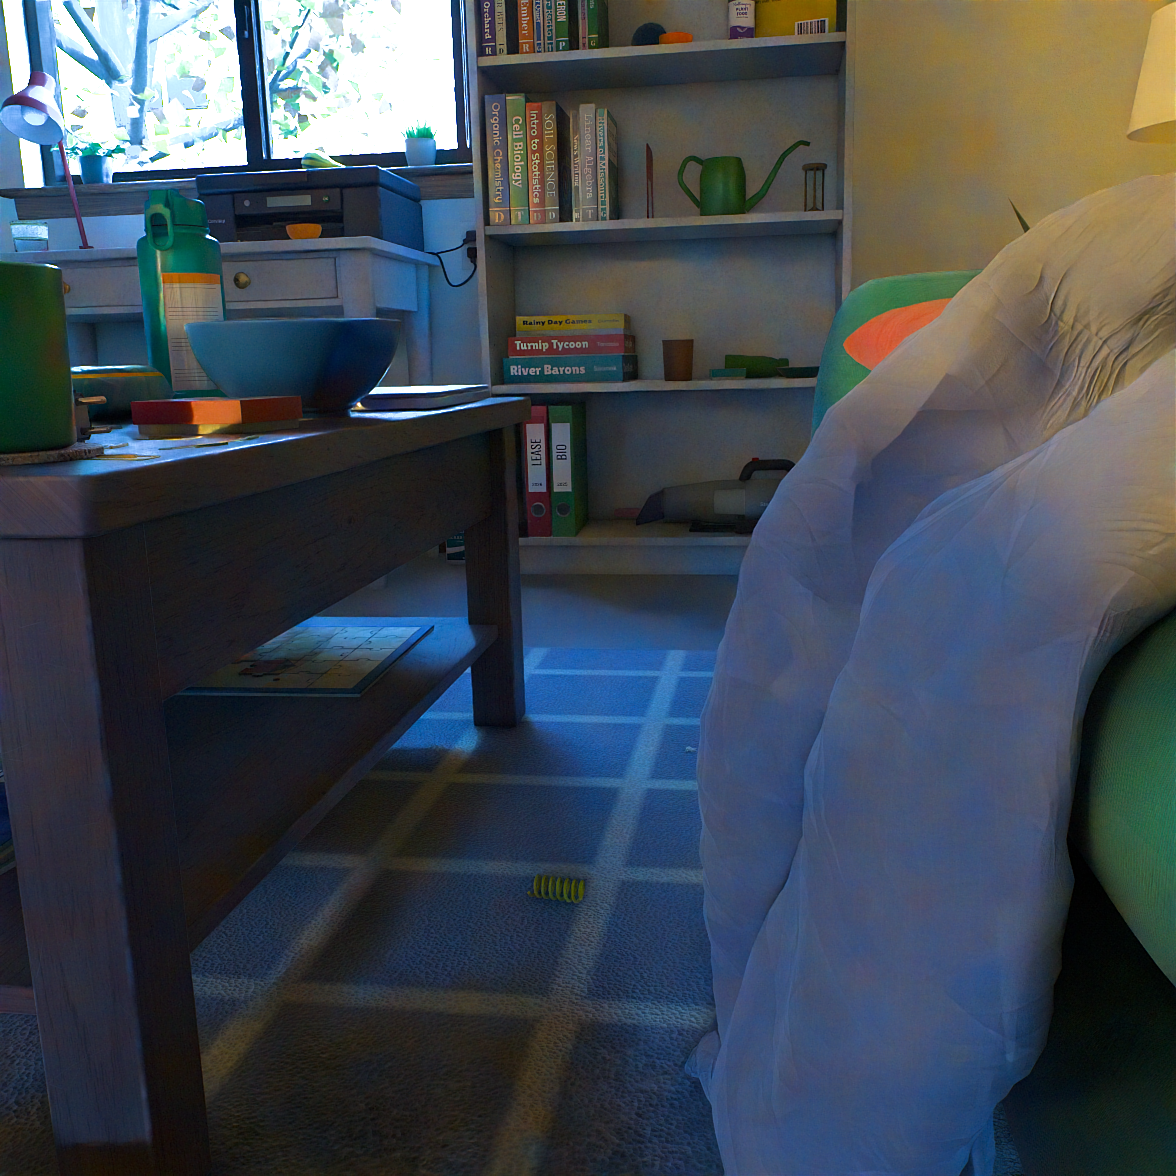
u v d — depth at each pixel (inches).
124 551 23.14
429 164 108.93
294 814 34.11
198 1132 26.27
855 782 15.14
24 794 22.97
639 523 102.17
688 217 94.01
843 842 15.31
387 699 45.60
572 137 95.13
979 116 100.16
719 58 93.74
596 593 93.55
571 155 95.43
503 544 57.15
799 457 107.25
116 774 22.90
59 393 23.57
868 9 99.79
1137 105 76.48
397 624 58.74
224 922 39.10
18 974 25.42
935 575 15.36
